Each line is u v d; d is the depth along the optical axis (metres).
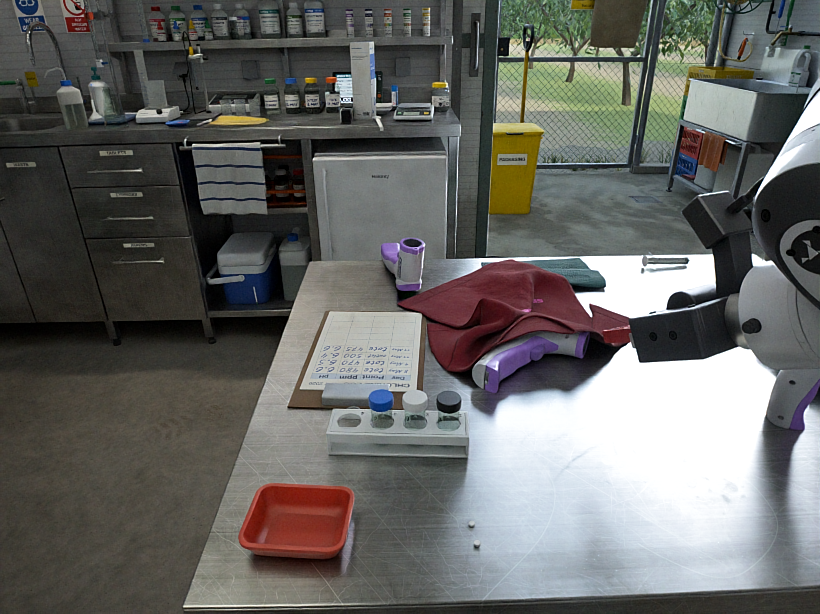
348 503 0.505
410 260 0.895
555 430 0.626
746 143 3.337
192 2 2.215
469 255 2.869
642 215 3.840
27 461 1.714
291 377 0.725
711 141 3.611
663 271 1.018
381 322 0.847
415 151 1.991
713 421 0.635
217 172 1.922
